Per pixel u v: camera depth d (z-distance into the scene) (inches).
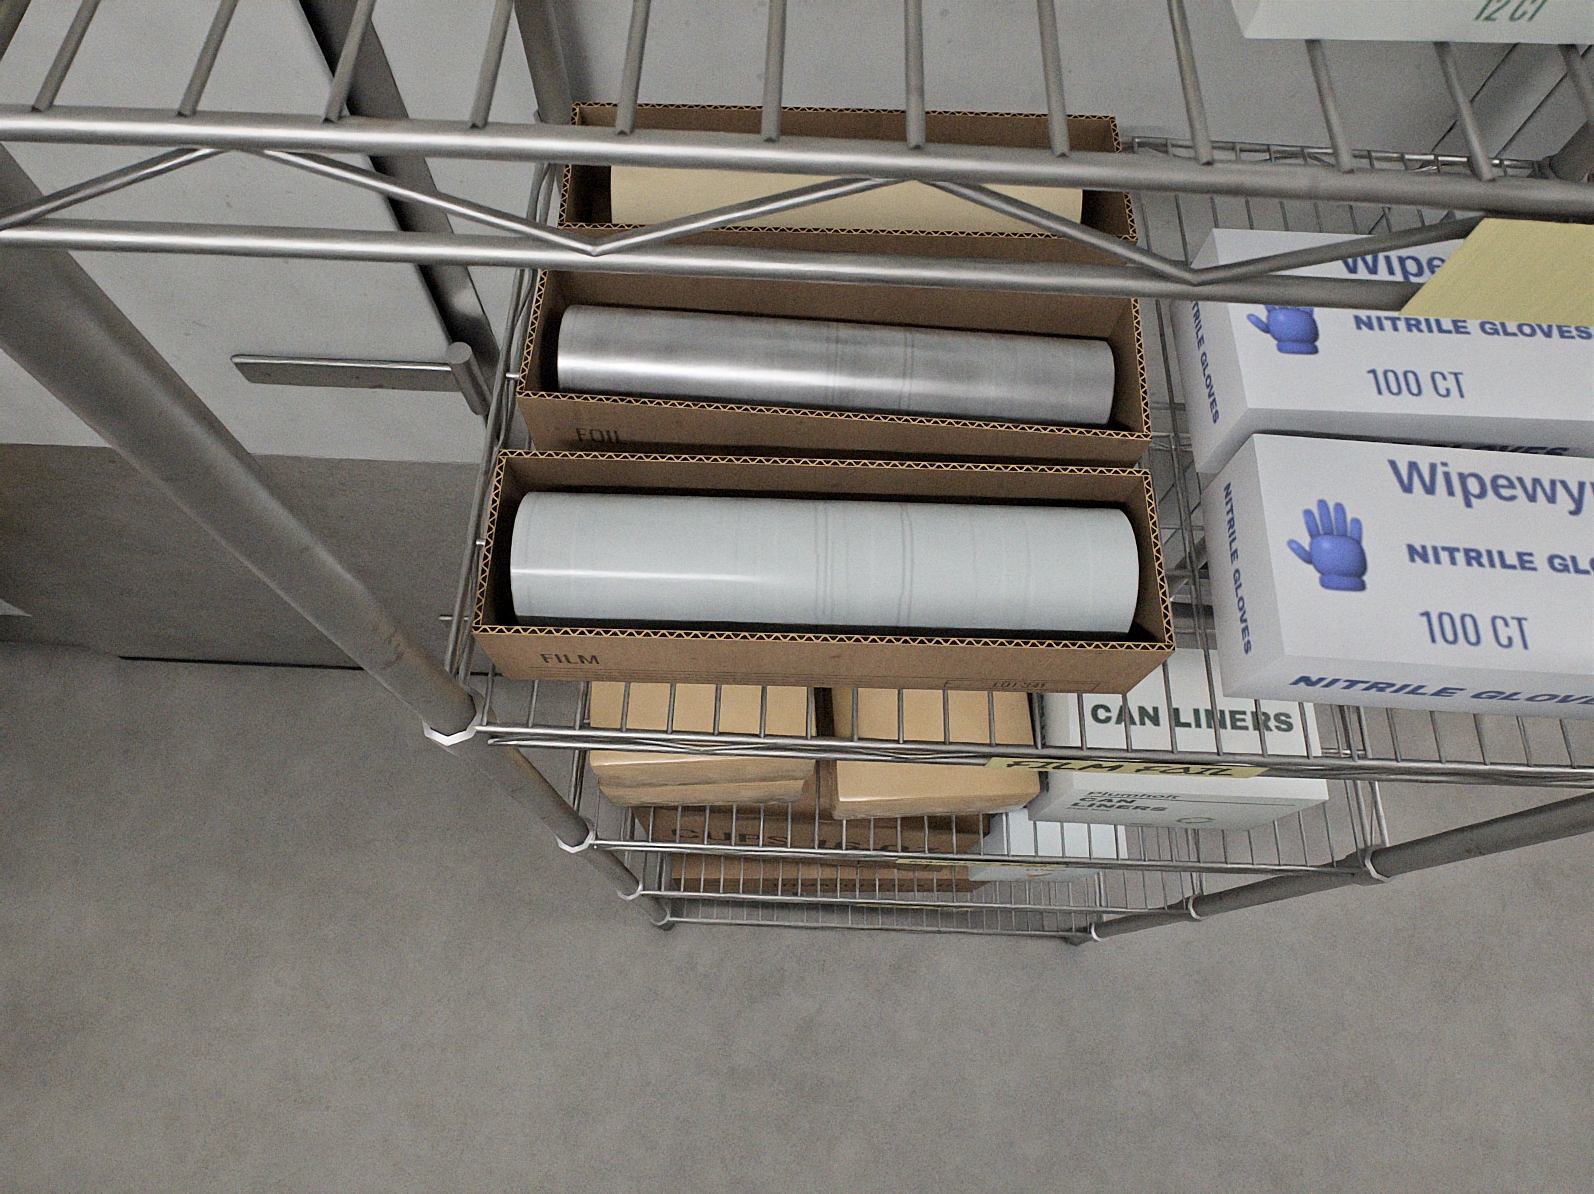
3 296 7.96
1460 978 68.78
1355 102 27.47
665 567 18.79
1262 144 27.70
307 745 72.78
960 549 18.98
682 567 18.80
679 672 20.27
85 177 30.24
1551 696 19.80
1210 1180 63.48
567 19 26.02
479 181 31.33
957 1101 64.88
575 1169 62.69
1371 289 7.50
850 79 27.44
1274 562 19.42
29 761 71.65
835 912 63.71
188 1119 63.04
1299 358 21.38
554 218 32.72
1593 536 19.88
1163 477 46.84
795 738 20.63
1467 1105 65.60
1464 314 7.51
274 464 46.34
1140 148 29.25
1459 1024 67.59
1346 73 26.64
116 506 50.94
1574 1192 63.71
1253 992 68.05
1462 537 19.78
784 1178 62.85
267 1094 63.77
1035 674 20.01
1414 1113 65.33
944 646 18.58
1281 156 28.07
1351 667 19.06
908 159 6.49
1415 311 7.50
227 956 66.95
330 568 13.67
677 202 22.93
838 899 48.91
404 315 36.02
